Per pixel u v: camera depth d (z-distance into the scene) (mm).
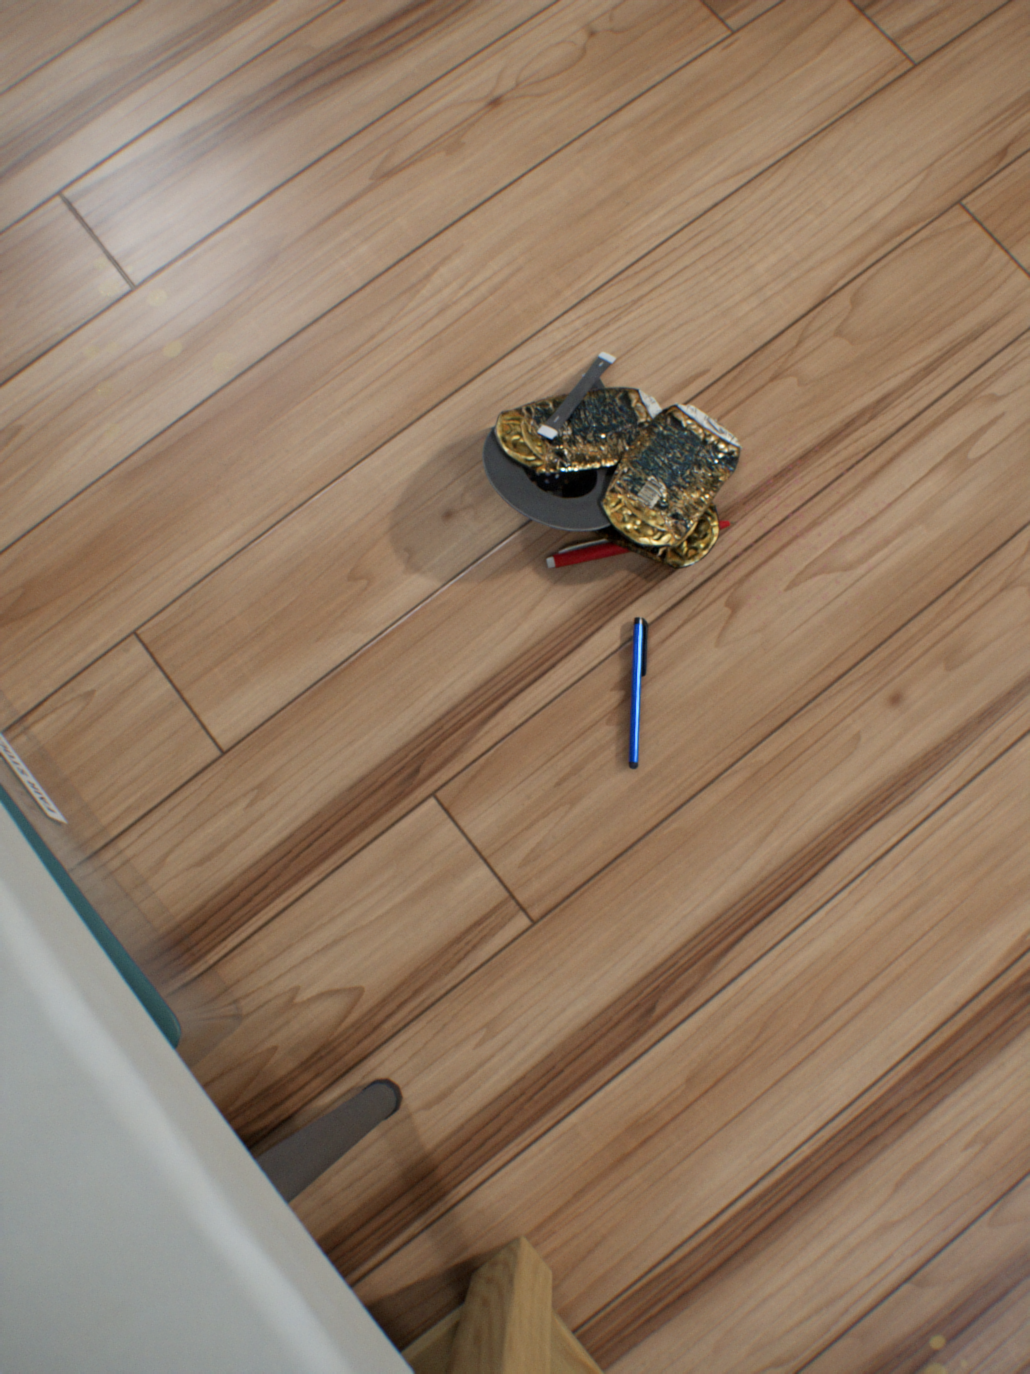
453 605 985
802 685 970
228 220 1051
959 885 939
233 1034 924
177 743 966
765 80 1072
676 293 1033
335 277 1039
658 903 940
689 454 986
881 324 1026
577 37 1082
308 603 986
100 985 223
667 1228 895
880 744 960
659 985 928
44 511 1003
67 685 976
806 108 1066
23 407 1021
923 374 1017
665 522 955
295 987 931
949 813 950
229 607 986
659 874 944
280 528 998
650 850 947
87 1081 204
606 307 1031
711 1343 879
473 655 977
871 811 951
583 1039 921
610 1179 902
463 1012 926
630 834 949
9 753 829
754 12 1086
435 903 941
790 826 949
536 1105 913
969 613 979
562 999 927
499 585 987
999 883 939
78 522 1001
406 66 1078
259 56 1082
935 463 1003
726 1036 921
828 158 1056
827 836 947
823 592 983
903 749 959
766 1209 897
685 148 1059
